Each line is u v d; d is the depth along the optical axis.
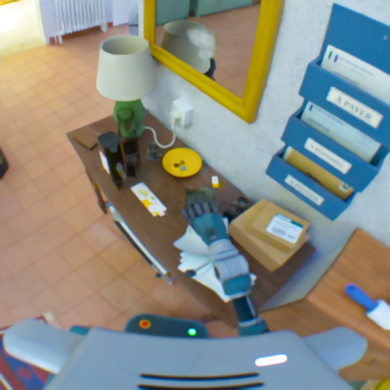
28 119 2.292
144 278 1.151
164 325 0.741
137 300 1.009
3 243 1.168
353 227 0.543
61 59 3.318
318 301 0.344
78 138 1.094
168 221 0.796
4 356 0.403
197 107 1.005
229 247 0.534
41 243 1.254
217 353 0.055
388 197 0.446
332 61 0.509
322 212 0.558
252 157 0.838
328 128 0.556
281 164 0.647
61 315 0.826
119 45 1.067
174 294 1.061
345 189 0.536
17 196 1.541
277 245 0.598
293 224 0.634
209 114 0.958
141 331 0.701
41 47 3.597
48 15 3.526
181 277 0.605
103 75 0.945
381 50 0.416
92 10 3.818
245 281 0.444
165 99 1.178
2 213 1.377
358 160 0.454
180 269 0.631
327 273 0.411
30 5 5.376
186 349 0.059
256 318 0.353
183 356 0.053
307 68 0.518
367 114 0.422
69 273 1.106
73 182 1.752
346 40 0.478
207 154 1.048
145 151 1.084
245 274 0.470
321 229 0.648
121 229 1.452
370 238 0.468
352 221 0.546
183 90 1.044
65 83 2.858
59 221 1.437
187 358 0.052
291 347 0.050
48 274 1.064
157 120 1.259
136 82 0.943
